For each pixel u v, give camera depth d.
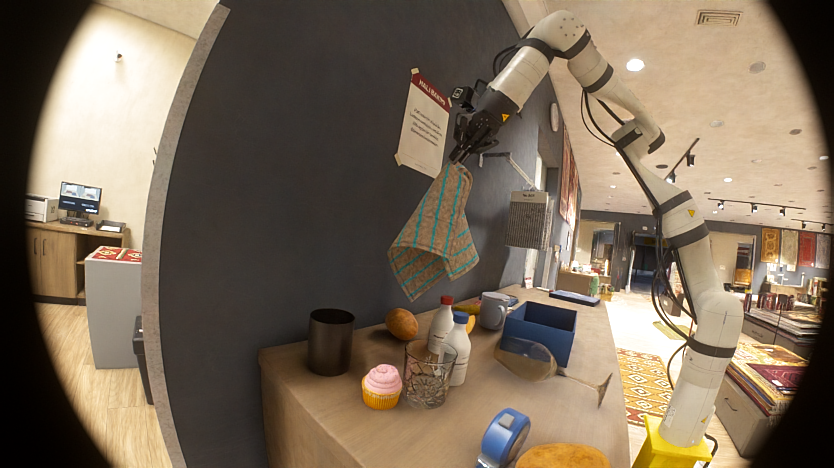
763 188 2.925
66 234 0.988
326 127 0.486
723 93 1.548
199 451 0.276
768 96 1.215
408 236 0.473
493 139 0.520
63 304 0.937
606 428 0.280
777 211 3.616
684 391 0.315
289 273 0.451
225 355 0.347
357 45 0.514
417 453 0.240
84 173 1.269
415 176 0.733
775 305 2.670
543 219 1.222
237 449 0.337
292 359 0.395
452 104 0.857
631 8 1.221
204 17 1.635
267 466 0.383
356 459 0.216
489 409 0.342
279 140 0.411
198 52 0.270
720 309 0.297
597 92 0.419
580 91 2.418
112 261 0.875
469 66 0.936
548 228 1.384
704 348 0.303
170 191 0.277
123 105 1.491
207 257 0.328
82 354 0.710
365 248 0.605
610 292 5.893
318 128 0.472
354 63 0.516
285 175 0.429
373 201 0.613
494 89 0.436
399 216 0.693
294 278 0.460
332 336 0.374
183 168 0.289
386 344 0.540
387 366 0.353
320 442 0.264
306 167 0.462
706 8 0.904
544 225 1.218
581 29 0.342
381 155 0.619
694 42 1.226
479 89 1.019
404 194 0.702
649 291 8.013
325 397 0.316
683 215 0.376
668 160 3.394
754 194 3.336
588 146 3.760
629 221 8.294
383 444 0.247
